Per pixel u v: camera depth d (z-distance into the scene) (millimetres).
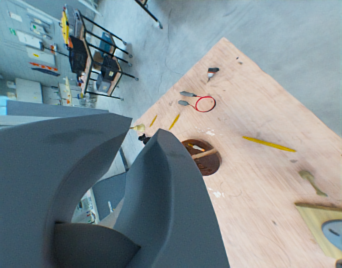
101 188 2078
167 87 1601
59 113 2469
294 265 290
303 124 253
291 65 773
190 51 1288
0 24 2926
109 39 1860
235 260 397
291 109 263
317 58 696
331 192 237
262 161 312
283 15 772
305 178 243
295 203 272
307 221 255
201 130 431
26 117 2047
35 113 2197
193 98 439
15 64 3929
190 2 1221
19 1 2647
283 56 794
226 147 374
